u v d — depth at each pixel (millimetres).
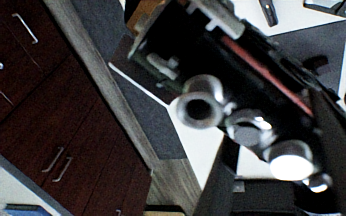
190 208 2876
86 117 1558
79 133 1476
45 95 1270
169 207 2898
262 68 110
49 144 1253
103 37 1507
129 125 2048
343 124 142
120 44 137
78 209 1385
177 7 102
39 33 1288
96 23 1451
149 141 2136
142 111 1893
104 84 1783
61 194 1283
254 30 134
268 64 130
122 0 428
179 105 94
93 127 1612
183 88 109
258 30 135
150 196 2864
